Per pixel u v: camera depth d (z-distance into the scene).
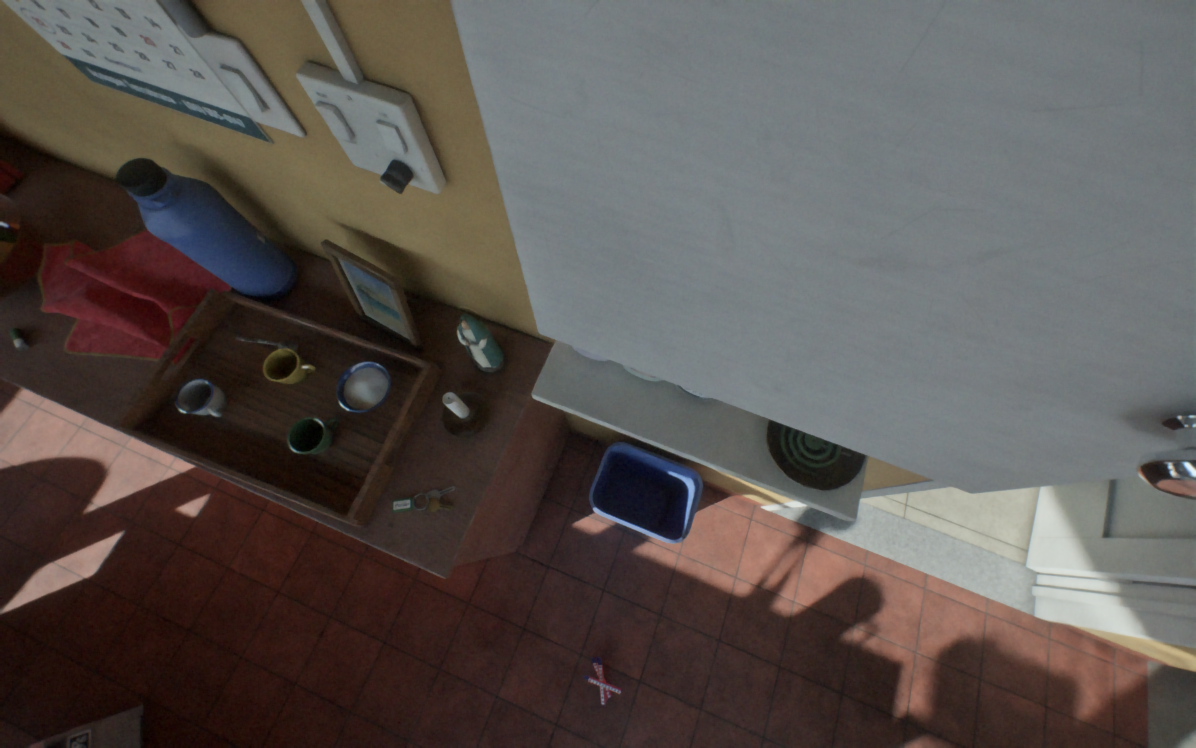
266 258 0.850
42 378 0.860
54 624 1.472
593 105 0.167
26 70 0.692
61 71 0.652
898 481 0.861
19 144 1.051
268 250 0.854
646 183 0.192
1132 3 0.095
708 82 0.143
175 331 0.875
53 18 0.534
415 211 0.629
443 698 1.413
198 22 0.434
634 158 0.183
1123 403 0.203
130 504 1.597
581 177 0.204
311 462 0.806
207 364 0.866
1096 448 0.241
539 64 0.161
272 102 0.511
